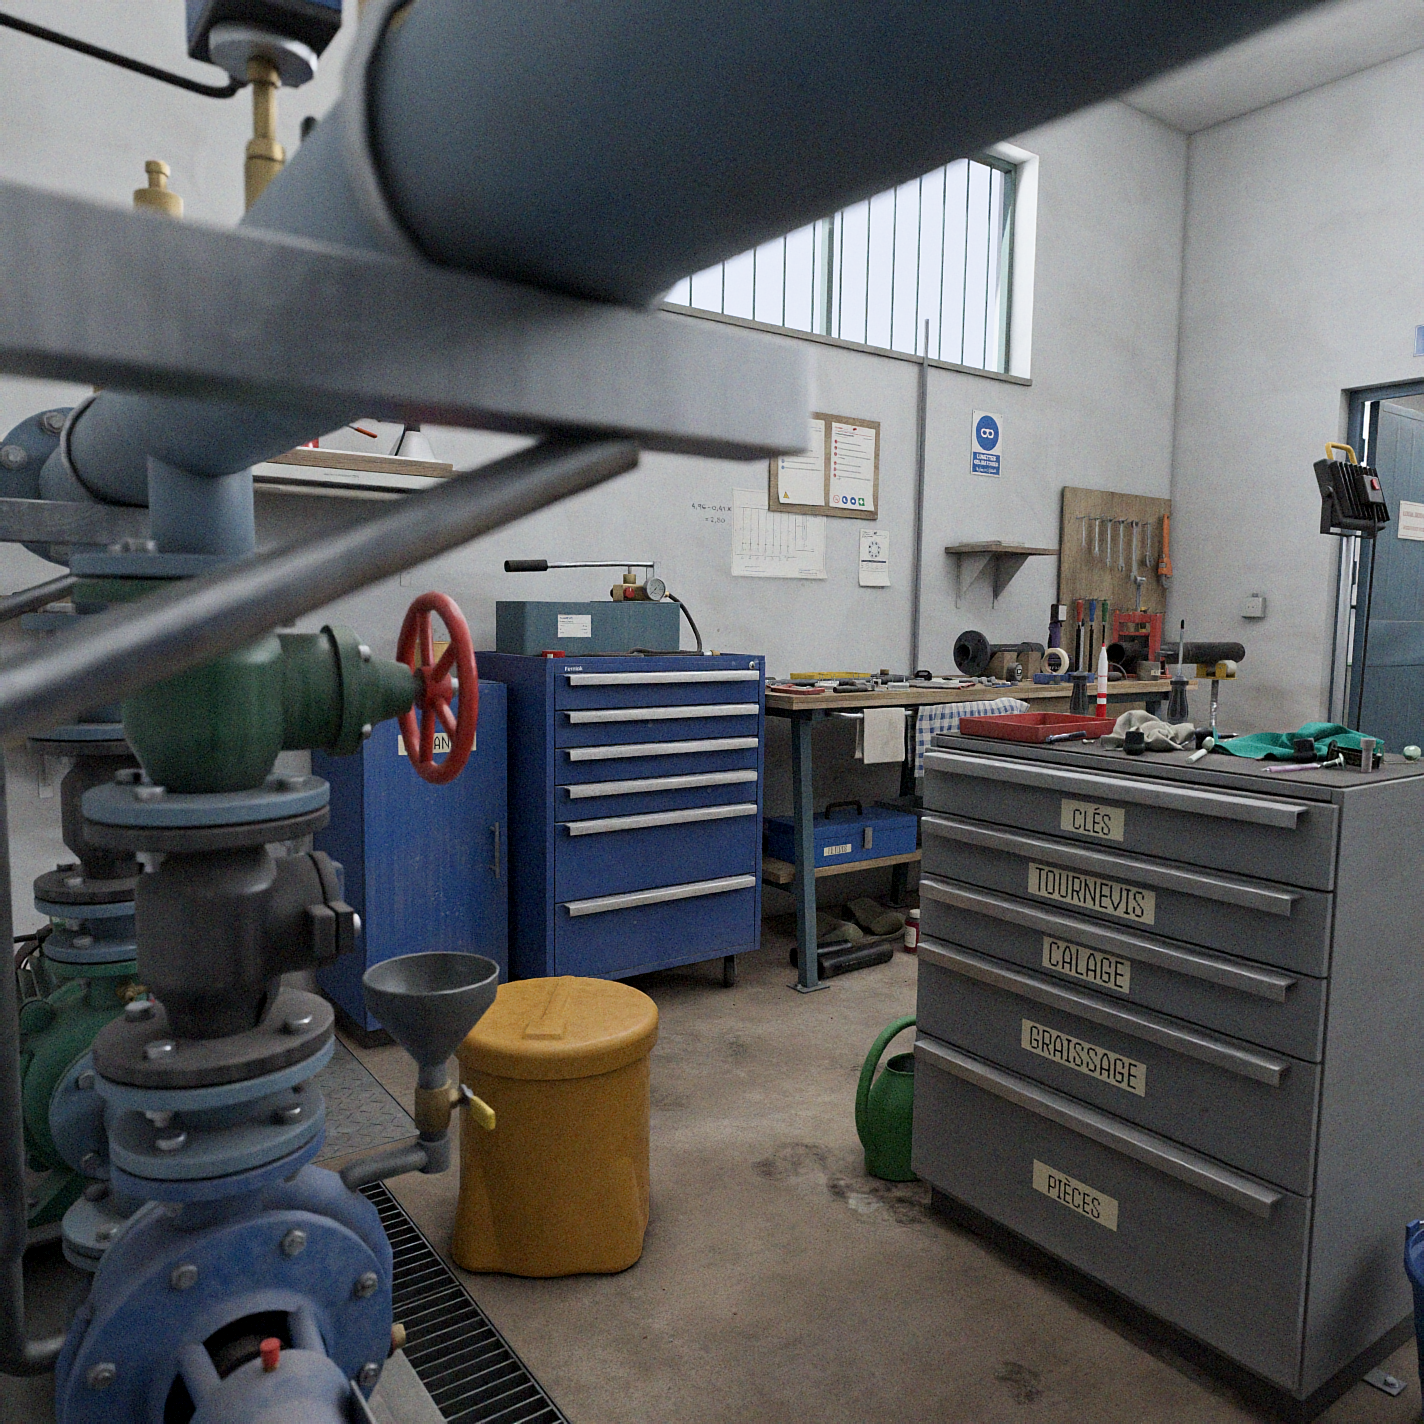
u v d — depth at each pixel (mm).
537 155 290
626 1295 1739
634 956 2891
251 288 290
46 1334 1325
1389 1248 1563
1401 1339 1642
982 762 1767
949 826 1829
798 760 3155
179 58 2620
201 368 284
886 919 3720
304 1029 896
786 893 3972
